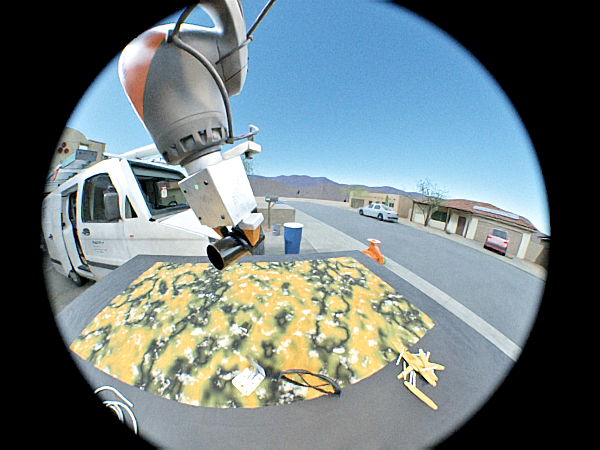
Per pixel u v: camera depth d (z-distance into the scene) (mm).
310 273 723
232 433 74
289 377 223
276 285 604
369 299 511
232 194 156
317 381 212
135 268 495
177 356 201
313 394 179
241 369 227
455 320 277
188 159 116
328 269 772
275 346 307
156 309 318
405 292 528
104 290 248
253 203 196
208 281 561
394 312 415
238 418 109
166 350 201
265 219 5547
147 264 570
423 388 120
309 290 582
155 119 63
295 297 532
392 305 454
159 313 308
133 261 551
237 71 75
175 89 53
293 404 157
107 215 447
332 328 377
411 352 237
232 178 152
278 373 231
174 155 98
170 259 690
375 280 652
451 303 1256
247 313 421
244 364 242
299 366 254
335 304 494
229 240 198
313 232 5002
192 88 63
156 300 356
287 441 75
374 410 118
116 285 317
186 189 150
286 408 147
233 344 294
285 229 2658
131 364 105
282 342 321
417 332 298
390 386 163
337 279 672
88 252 490
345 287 604
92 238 494
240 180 165
